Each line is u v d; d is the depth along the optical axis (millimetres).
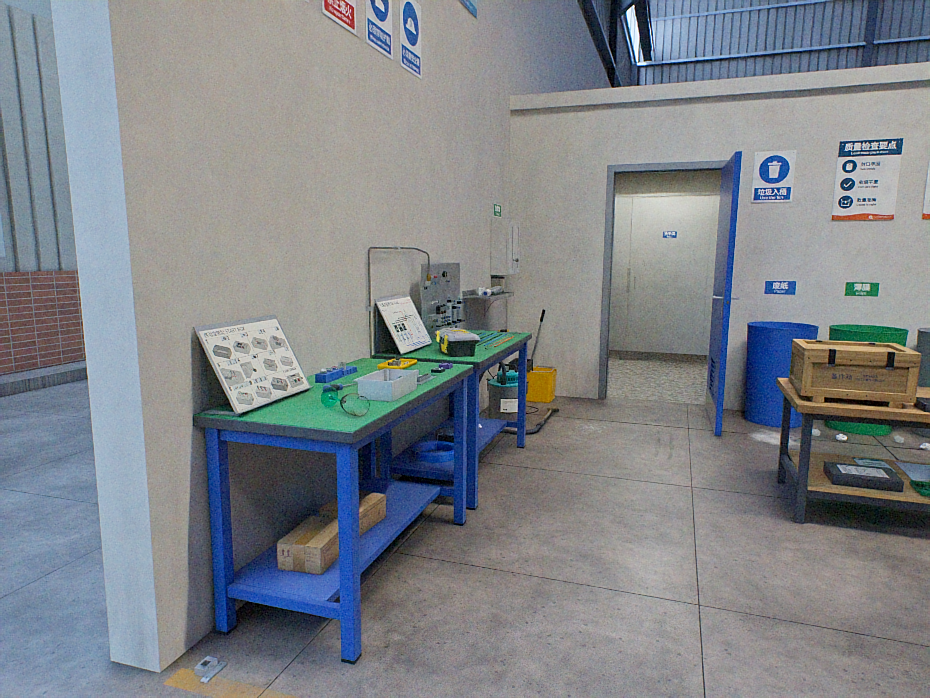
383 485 3144
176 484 2049
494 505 3354
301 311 2671
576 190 5586
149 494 1945
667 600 2461
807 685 1996
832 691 1972
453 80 4250
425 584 2561
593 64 10366
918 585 2604
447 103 4167
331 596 2147
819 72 4866
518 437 4320
